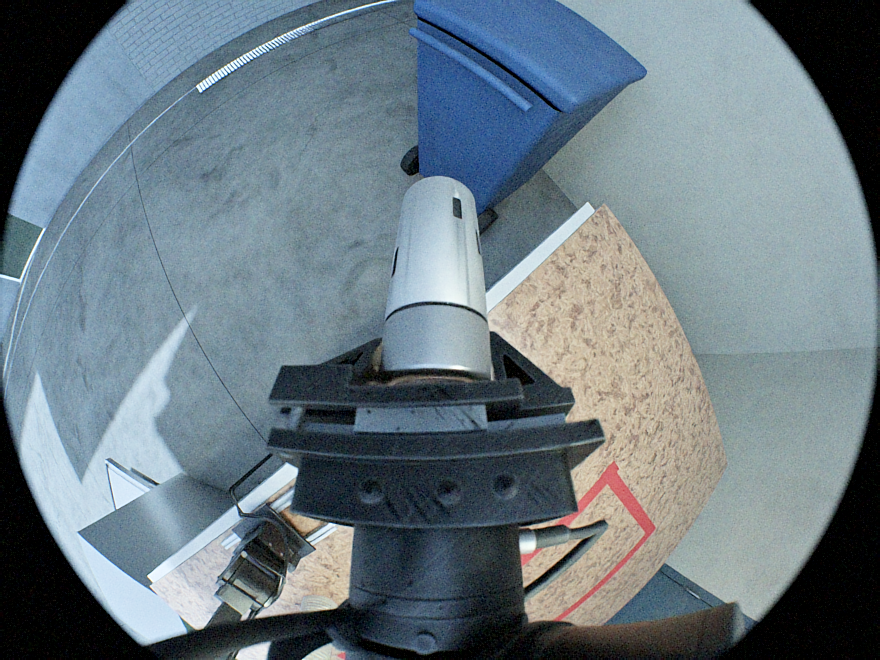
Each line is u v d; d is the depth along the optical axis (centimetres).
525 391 10.4
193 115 129.2
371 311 137.5
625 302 56.7
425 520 5.6
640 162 103.8
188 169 126.2
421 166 135.2
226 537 36.5
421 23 52.7
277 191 135.8
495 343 12.6
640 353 56.1
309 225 137.0
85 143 85.1
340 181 142.3
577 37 53.0
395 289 12.1
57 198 84.2
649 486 53.3
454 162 108.9
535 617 44.3
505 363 12.5
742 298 90.8
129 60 68.9
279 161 137.7
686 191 91.4
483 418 7.5
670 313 59.5
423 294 11.0
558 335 52.7
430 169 130.5
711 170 72.8
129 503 57.9
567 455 6.8
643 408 54.8
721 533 49.5
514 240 154.3
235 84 137.4
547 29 50.7
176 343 116.4
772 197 51.6
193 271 122.6
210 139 130.7
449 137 96.4
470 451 6.6
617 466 52.1
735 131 51.2
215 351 121.1
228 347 122.8
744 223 71.3
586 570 48.0
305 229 136.4
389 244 142.7
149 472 100.1
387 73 156.9
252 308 127.5
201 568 33.0
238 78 138.2
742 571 28.9
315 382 8.6
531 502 5.6
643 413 54.7
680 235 109.9
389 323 11.4
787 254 55.7
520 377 11.7
